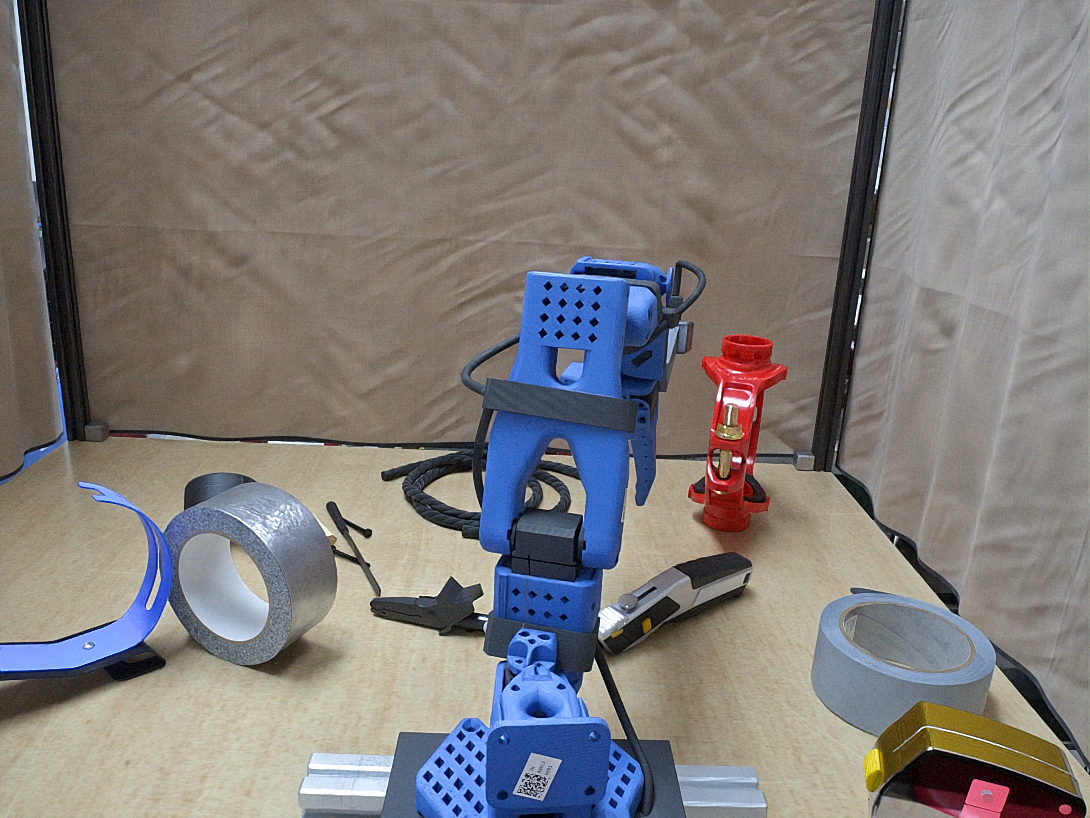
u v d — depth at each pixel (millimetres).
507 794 363
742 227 923
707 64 866
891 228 870
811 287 949
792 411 994
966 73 708
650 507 858
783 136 897
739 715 553
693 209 908
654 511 849
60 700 533
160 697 541
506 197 915
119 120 880
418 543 761
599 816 396
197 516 556
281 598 545
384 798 433
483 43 867
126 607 638
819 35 868
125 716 522
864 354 922
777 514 856
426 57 865
